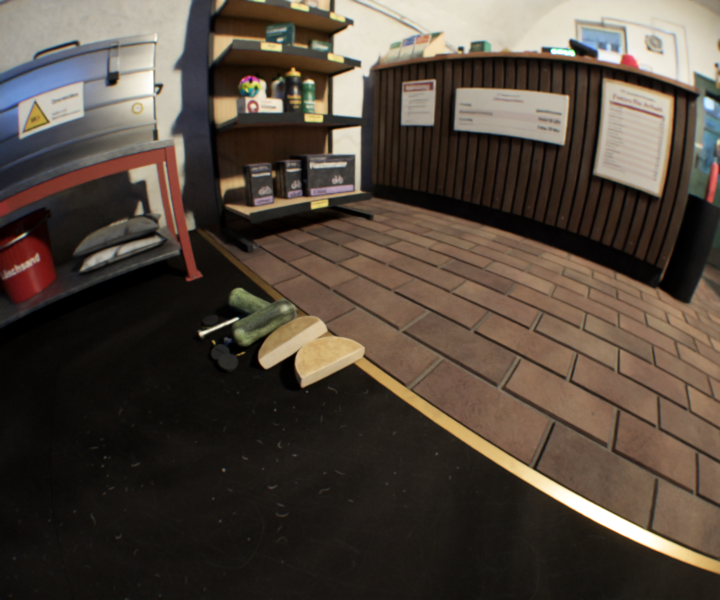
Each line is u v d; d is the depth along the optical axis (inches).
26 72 7.17
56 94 11.38
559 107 34.08
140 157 21.37
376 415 15.86
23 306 16.55
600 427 13.12
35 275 18.35
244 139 42.53
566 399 15.79
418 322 24.44
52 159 14.23
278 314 20.52
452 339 22.31
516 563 7.40
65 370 15.36
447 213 61.71
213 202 51.64
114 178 35.16
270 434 14.30
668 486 7.37
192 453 12.40
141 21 22.83
